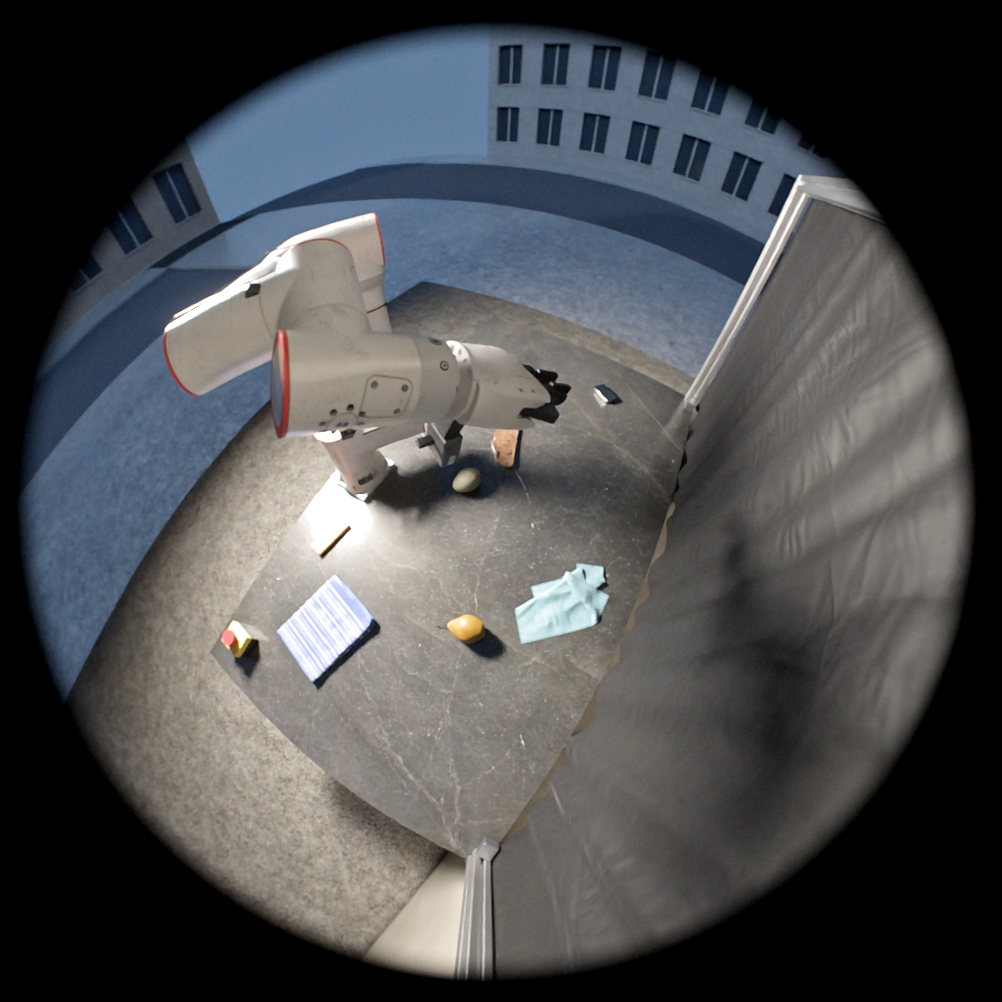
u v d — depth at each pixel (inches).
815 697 5.99
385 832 36.62
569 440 38.73
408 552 31.96
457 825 19.85
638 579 31.10
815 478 11.35
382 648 27.53
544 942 6.97
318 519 33.23
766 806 5.24
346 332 7.83
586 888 8.56
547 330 95.45
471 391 10.88
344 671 26.22
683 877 5.49
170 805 30.29
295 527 32.68
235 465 70.31
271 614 28.06
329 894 28.22
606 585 30.84
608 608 29.78
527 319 98.17
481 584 30.74
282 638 26.58
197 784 34.42
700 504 27.00
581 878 9.43
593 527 33.66
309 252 7.98
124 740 34.26
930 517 4.24
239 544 60.56
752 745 7.57
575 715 25.10
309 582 29.98
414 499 34.65
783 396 16.23
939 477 4.23
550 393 14.37
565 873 10.44
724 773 7.93
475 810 20.68
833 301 11.31
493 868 16.32
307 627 27.43
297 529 32.58
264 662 25.67
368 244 17.47
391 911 27.98
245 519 63.44
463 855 18.28
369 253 18.07
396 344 8.76
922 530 4.44
